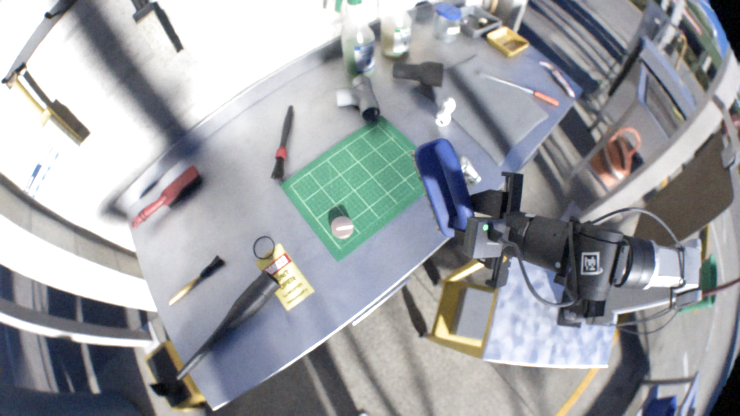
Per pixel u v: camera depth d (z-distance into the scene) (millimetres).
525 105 687
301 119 702
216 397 462
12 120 167
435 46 794
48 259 378
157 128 573
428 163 399
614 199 993
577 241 228
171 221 622
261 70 679
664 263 157
